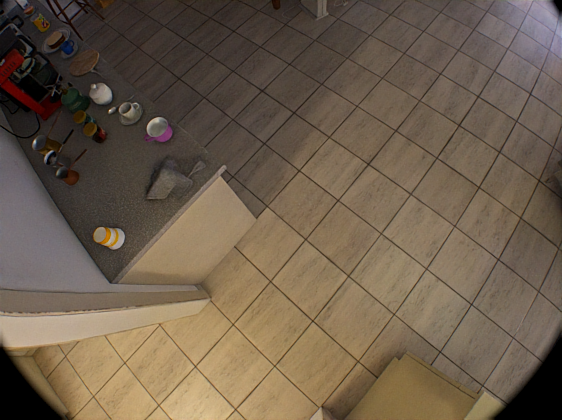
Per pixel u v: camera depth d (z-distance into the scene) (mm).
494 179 1831
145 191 1069
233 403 1520
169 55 2558
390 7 2504
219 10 2715
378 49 2330
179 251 1247
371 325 1604
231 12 2683
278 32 2514
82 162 1156
